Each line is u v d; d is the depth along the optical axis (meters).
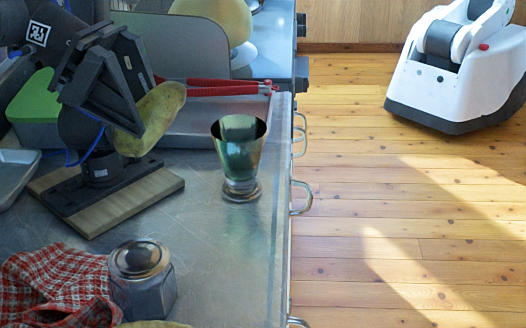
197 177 0.968
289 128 1.096
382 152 2.472
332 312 1.750
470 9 2.638
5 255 0.819
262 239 0.838
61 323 0.626
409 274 1.876
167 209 0.899
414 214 2.126
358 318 1.730
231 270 0.787
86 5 0.831
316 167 2.388
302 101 2.865
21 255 0.744
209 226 0.864
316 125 2.669
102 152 0.889
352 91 2.943
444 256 1.942
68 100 0.608
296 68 1.561
